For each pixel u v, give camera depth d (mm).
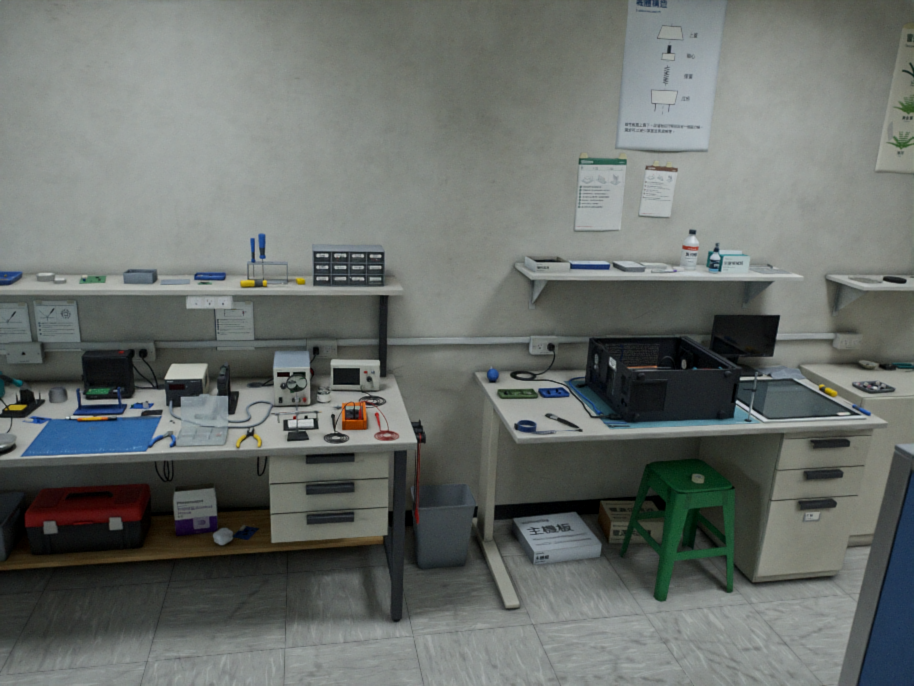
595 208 3110
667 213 3185
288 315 2987
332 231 2923
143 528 2844
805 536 3025
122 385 2715
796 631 2802
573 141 3010
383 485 2556
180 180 2754
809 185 3284
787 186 3263
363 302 3034
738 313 3406
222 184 2788
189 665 2477
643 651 2653
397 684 2441
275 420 2614
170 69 2638
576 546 3172
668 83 3009
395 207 2944
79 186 2692
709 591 3018
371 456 2514
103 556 2773
